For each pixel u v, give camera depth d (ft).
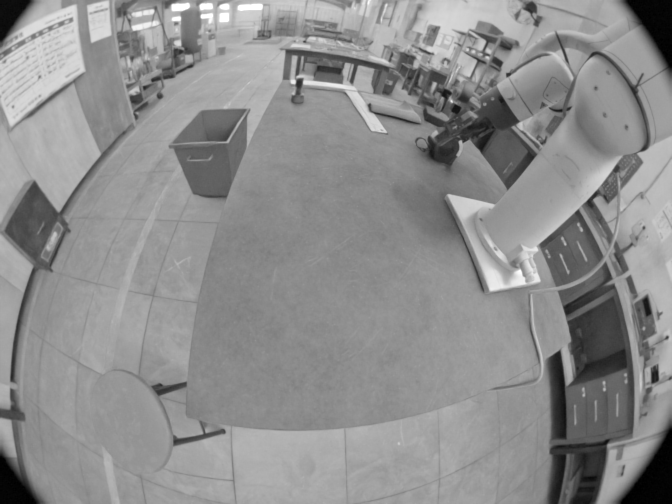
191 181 3.708
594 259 2.379
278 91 1.572
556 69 0.373
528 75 0.522
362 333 0.638
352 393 0.534
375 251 0.814
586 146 0.372
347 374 0.563
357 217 0.890
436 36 10.019
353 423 0.485
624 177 1.867
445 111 7.570
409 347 0.634
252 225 0.779
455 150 1.238
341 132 1.275
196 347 0.519
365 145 1.233
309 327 0.622
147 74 5.550
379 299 0.710
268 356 0.554
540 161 0.581
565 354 2.866
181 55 9.322
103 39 1.925
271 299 0.647
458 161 1.434
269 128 1.175
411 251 0.846
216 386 0.475
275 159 1.011
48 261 2.179
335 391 0.531
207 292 0.615
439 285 0.782
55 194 2.529
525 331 0.727
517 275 0.853
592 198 3.096
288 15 22.773
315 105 1.475
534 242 0.725
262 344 0.569
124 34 8.860
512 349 0.669
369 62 4.337
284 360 0.557
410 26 12.600
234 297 0.626
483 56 5.775
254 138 1.093
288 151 1.064
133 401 1.038
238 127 3.393
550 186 0.550
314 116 1.352
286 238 0.775
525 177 0.680
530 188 0.648
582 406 1.650
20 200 1.159
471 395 0.555
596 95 0.165
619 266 2.042
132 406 1.010
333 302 0.678
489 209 1.053
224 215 0.781
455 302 0.753
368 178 1.049
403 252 0.836
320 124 1.293
